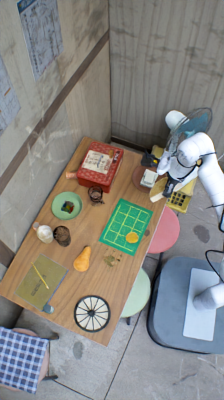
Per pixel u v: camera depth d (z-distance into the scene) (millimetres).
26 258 1328
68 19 1057
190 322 1418
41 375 1250
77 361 1619
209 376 1559
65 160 1572
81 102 1484
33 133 1153
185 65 1449
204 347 1371
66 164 1606
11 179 1125
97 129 1881
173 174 1025
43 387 1554
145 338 1669
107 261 1315
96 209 1430
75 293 1256
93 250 1340
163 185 1186
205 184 885
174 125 1523
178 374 1572
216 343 1376
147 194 1460
